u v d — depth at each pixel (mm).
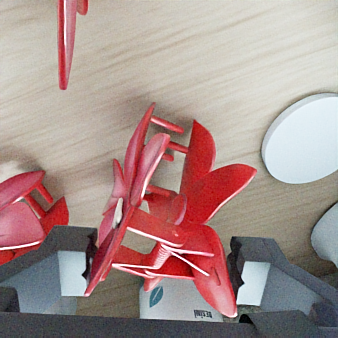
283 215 185
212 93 127
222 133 141
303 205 181
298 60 121
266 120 138
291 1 107
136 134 126
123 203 114
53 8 100
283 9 108
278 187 168
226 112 133
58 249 86
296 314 59
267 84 127
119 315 246
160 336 51
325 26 114
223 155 149
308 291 78
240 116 136
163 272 102
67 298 179
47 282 85
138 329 53
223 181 101
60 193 154
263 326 55
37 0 98
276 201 176
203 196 108
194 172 123
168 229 94
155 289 187
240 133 142
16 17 101
